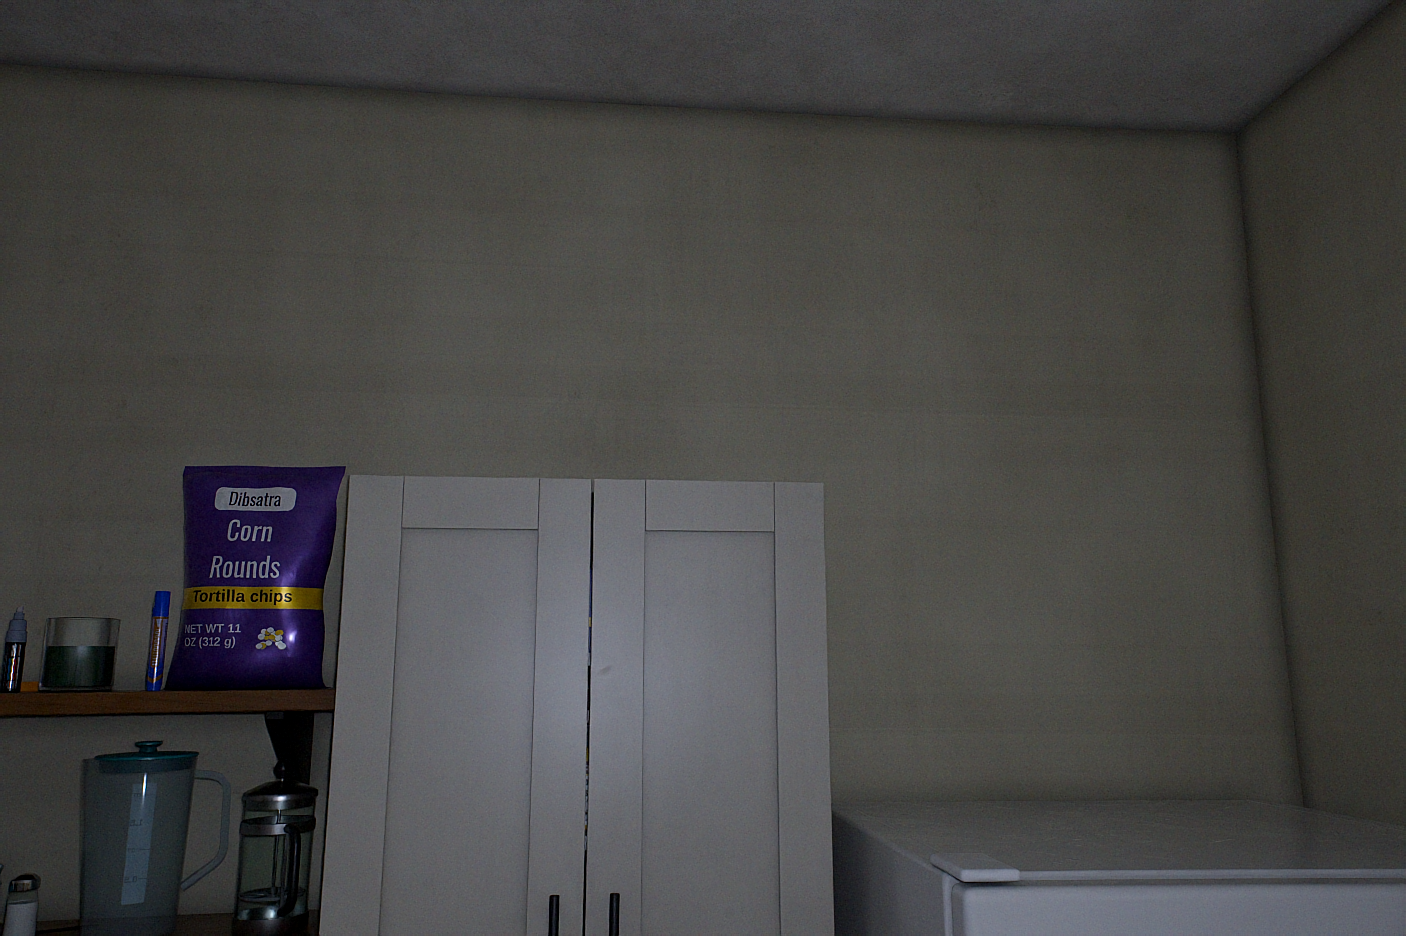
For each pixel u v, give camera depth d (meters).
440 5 1.639
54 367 1.728
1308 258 1.822
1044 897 1.043
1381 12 1.676
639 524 1.457
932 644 1.797
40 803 1.611
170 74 1.832
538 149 1.883
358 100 1.864
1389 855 1.238
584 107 1.907
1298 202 1.851
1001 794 1.764
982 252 1.938
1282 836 1.372
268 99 1.847
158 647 1.508
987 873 1.048
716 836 1.401
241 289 1.782
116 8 1.657
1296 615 1.834
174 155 1.811
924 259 1.923
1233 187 2.015
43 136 1.794
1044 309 1.930
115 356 1.741
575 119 1.901
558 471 1.783
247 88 1.846
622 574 1.442
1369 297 1.680
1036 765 1.778
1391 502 1.626
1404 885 1.090
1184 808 1.649
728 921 1.383
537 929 1.350
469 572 1.429
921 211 1.940
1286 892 1.070
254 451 1.736
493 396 1.794
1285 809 1.651
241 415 1.745
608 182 1.886
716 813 1.406
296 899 1.433
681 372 1.837
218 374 1.753
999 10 1.656
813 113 1.948
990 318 1.916
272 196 1.816
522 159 1.876
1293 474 1.847
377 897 1.337
